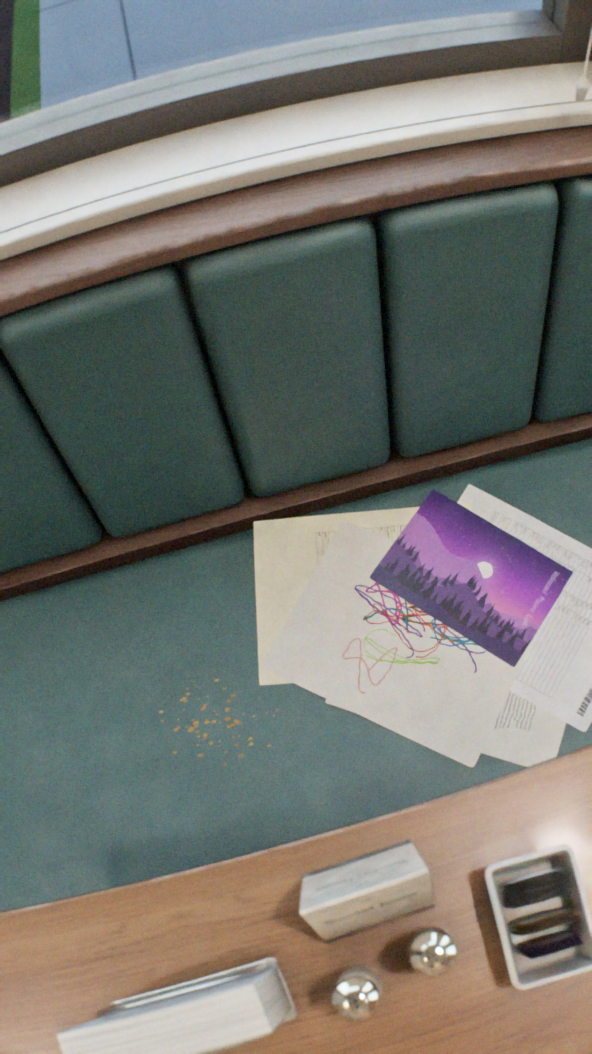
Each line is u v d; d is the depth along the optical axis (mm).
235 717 996
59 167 761
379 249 831
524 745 970
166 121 752
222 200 758
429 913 636
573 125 781
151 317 792
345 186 758
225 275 776
